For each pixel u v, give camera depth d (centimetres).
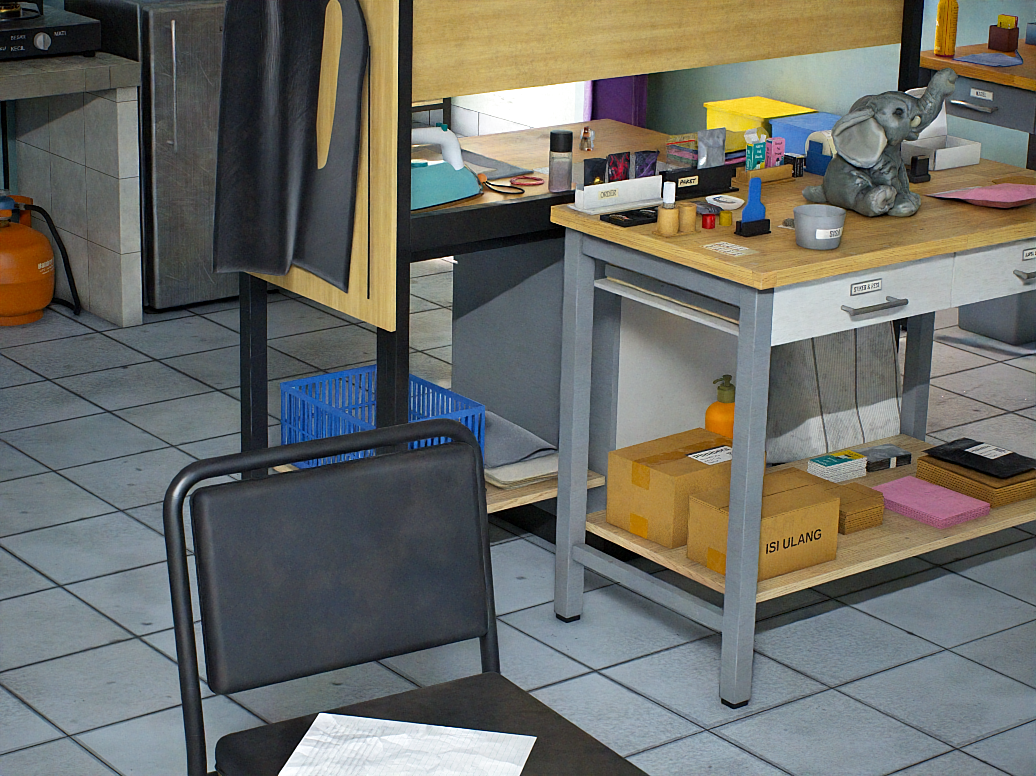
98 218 644.5
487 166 479.8
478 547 320.2
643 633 459.6
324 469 308.1
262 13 435.6
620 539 451.8
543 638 456.2
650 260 426.6
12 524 505.6
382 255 431.3
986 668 448.0
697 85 786.5
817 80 743.2
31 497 521.1
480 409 472.0
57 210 662.5
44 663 440.0
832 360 502.0
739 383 412.3
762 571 432.0
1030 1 672.7
